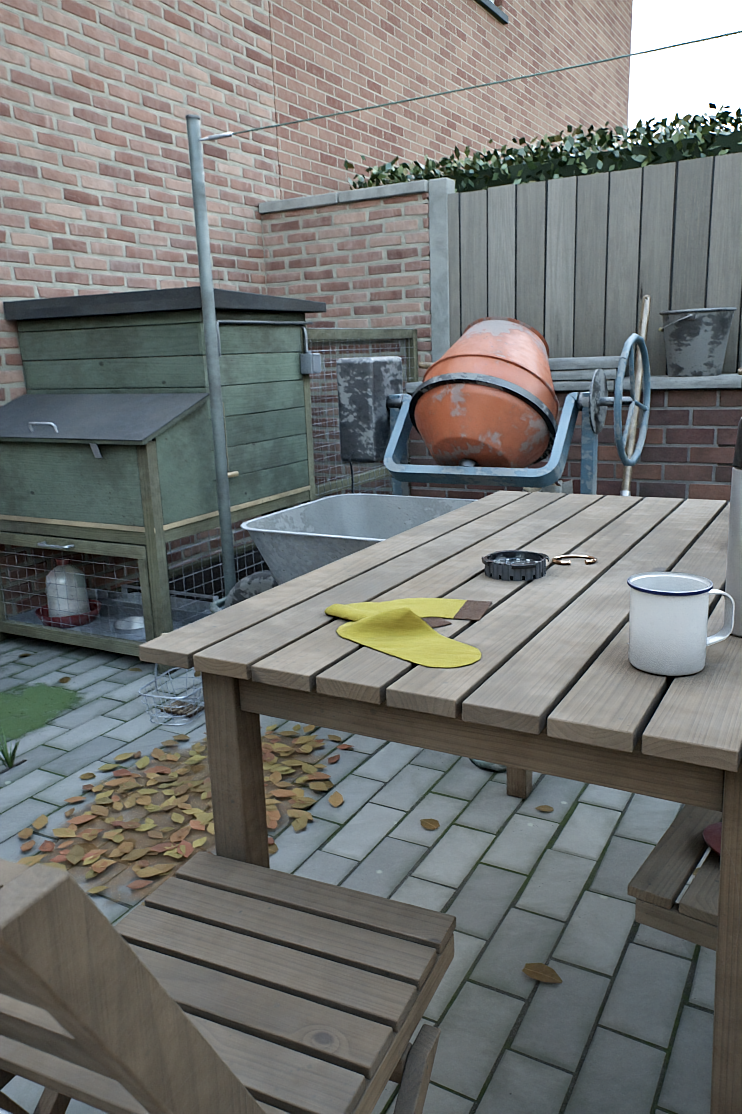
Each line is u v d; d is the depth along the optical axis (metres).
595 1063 1.333
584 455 2.743
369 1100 0.774
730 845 0.790
